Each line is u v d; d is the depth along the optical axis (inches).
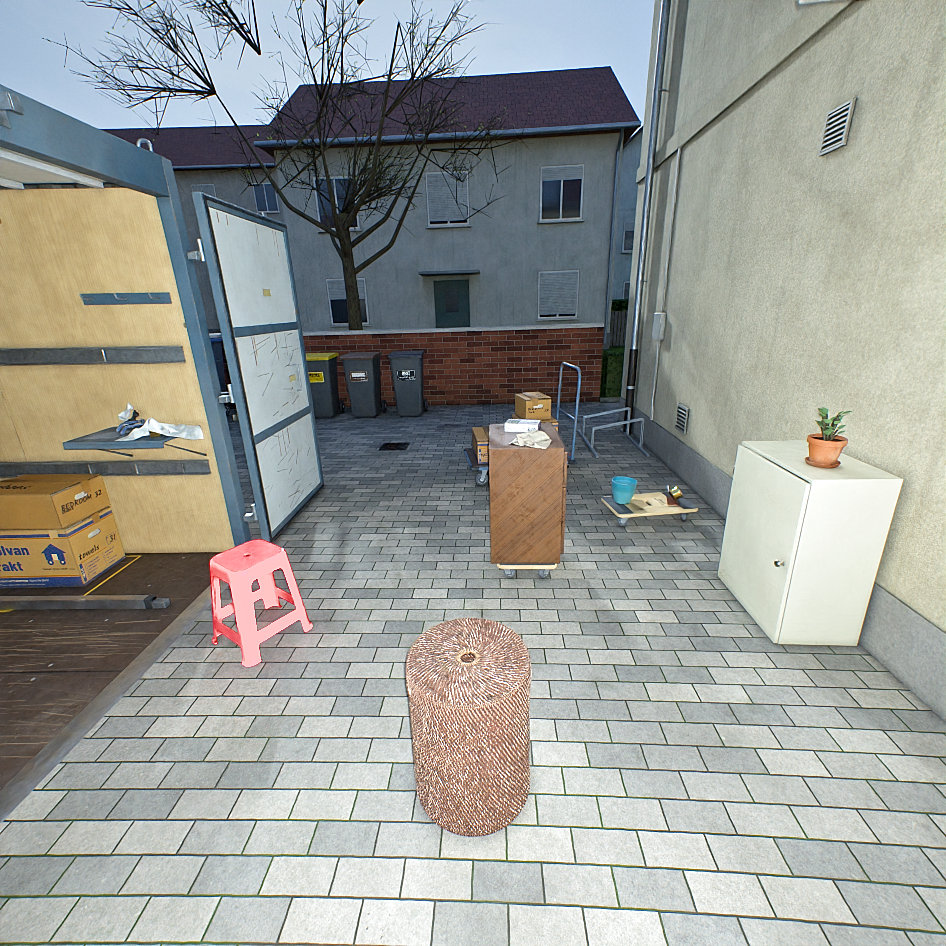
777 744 69.53
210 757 70.28
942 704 73.09
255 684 83.21
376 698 79.21
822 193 97.74
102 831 61.41
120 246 104.60
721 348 139.53
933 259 73.89
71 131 77.95
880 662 83.99
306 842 58.83
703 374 151.45
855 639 87.74
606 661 85.57
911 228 77.63
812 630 87.60
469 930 50.37
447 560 120.58
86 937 51.58
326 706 78.05
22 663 90.99
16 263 106.90
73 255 105.72
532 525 105.58
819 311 98.33
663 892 53.04
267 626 89.19
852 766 66.36
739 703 76.37
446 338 293.13
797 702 76.42
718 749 68.88
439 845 57.90
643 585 107.64
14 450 121.59
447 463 194.04
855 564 82.92
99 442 103.19
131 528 127.43
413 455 205.84
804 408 103.03
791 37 106.93
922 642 75.92
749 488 95.98
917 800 62.14
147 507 125.16
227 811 62.82
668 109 181.40
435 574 114.53
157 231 103.22
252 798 64.25
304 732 73.54
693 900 52.36
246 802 63.79
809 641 88.39
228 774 67.64
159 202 100.65
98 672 87.72
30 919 53.40
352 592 108.52
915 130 77.31
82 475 119.45
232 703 79.49
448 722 53.37
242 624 86.15
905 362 78.53
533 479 102.01
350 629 96.17
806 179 102.62
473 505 152.85
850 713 74.40
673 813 60.71
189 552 129.35
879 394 83.59
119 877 56.50
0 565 113.82
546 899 52.63
